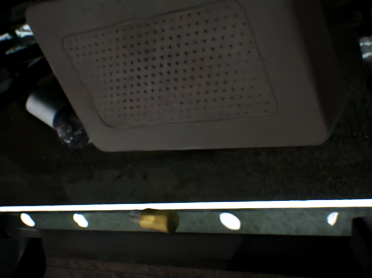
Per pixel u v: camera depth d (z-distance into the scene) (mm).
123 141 270
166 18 211
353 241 109
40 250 109
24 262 102
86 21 234
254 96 213
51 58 260
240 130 227
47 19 245
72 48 248
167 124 247
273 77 203
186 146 249
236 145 233
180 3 204
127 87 246
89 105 267
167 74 229
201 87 224
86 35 239
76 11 233
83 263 2597
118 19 224
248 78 209
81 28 238
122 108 256
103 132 274
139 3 214
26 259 103
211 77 218
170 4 207
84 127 280
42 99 311
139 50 228
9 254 104
